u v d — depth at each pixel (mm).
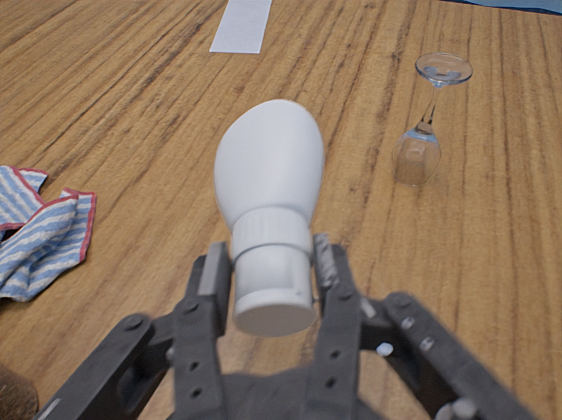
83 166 474
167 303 361
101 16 720
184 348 118
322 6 742
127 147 495
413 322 126
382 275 378
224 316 160
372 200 438
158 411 304
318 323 348
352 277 155
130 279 377
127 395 134
